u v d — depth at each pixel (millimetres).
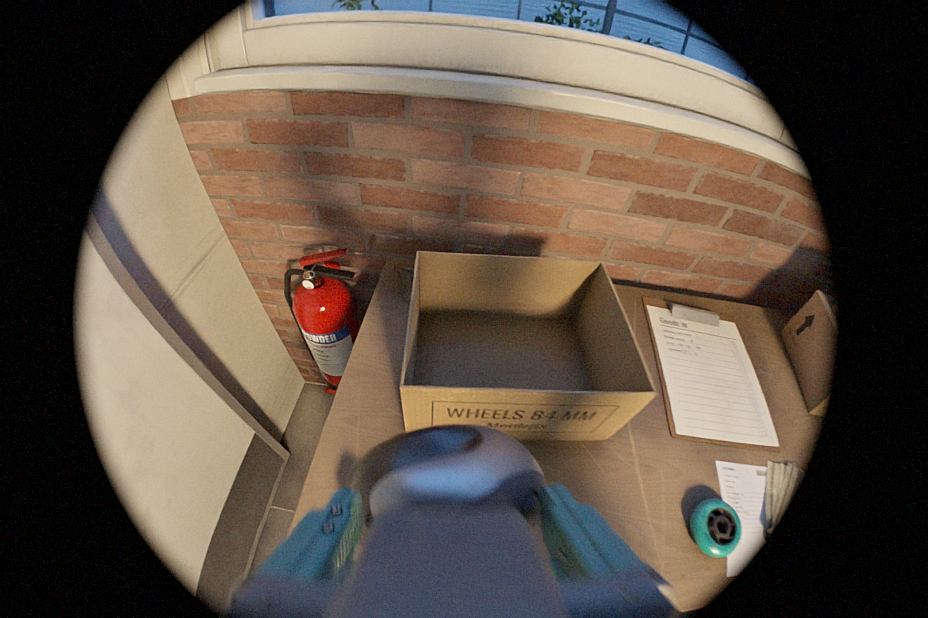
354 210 721
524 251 759
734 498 429
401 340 583
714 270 727
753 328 662
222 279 816
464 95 494
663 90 497
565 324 627
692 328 643
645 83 494
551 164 599
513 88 478
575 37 472
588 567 89
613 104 475
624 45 468
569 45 471
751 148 481
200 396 701
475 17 469
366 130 585
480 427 189
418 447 177
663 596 60
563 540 116
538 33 475
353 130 587
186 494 659
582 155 579
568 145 569
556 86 494
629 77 492
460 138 582
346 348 879
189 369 661
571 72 501
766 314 695
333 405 496
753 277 724
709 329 644
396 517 63
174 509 617
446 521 62
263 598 61
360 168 644
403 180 656
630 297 694
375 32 483
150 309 543
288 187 690
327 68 498
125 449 493
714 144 523
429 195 675
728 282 749
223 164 655
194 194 675
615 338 471
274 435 1169
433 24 479
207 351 789
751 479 447
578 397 375
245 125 591
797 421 514
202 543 705
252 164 652
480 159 607
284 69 496
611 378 476
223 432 793
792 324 621
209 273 765
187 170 641
